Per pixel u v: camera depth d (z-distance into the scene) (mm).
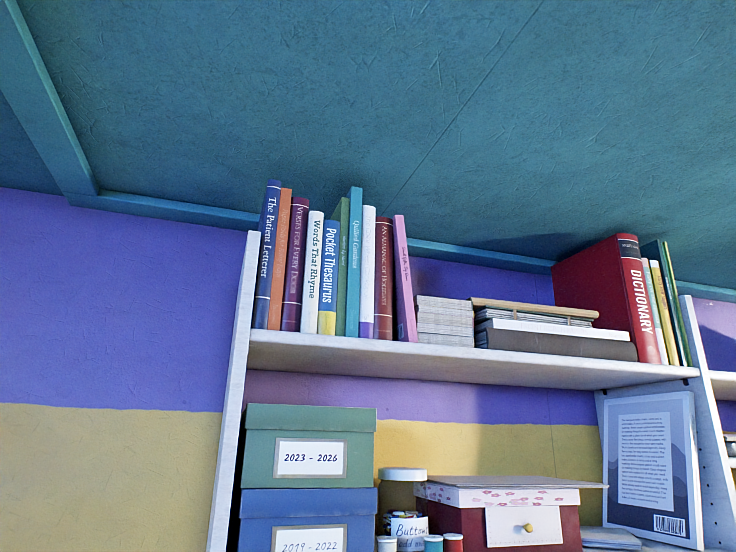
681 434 906
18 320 830
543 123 688
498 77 604
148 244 944
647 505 926
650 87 616
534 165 792
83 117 694
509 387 1102
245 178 847
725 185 841
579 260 1088
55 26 542
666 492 897
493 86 619
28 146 766
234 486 726
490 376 964
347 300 739
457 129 705
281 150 764
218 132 722
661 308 961
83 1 510
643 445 977
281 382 940
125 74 611
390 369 898
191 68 599
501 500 744
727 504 840
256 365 880
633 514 948
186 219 967
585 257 1070
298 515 616
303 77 610
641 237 1054
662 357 922
